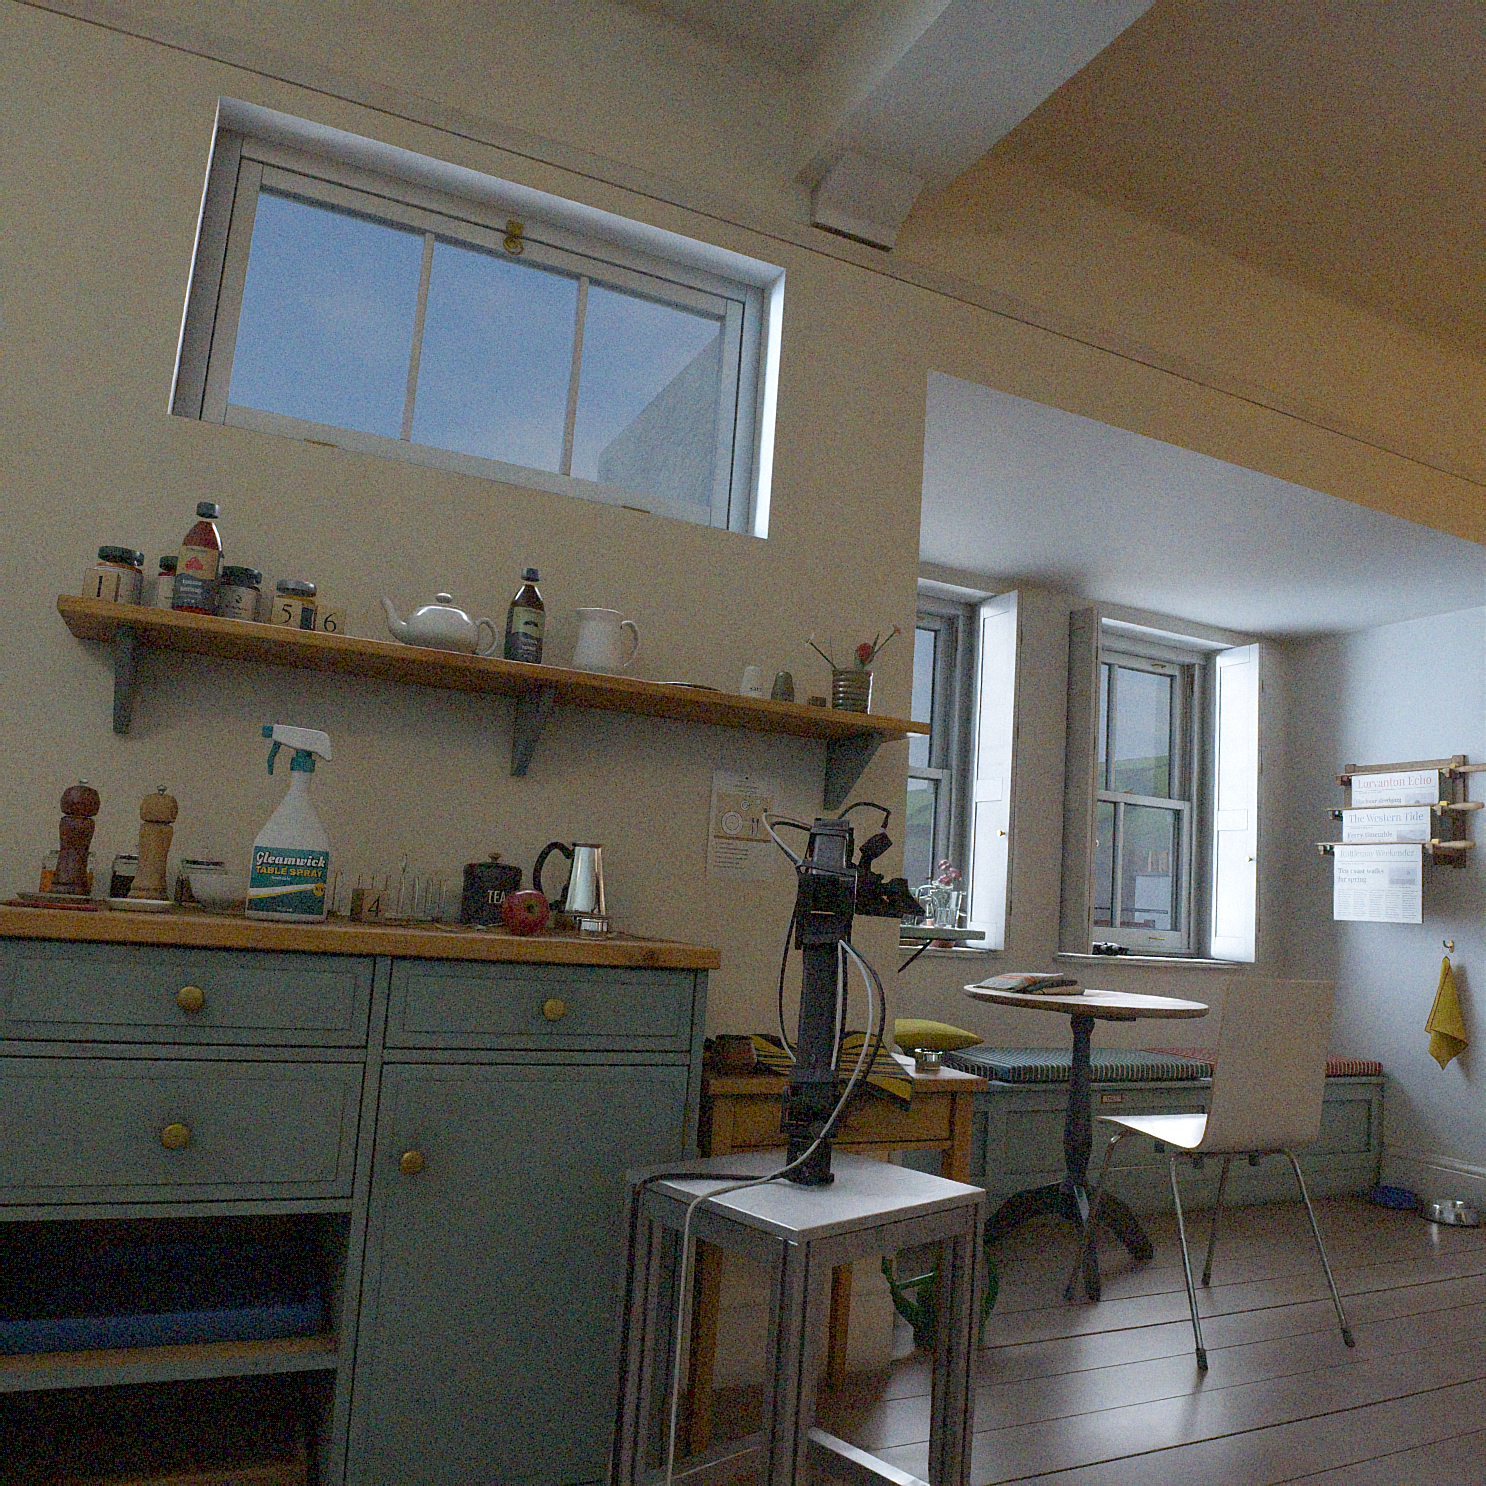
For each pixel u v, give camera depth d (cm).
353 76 207.8
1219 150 264.6
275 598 177.9
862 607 247.7
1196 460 300.8
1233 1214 374.8
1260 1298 289.0
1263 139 259.3
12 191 184.4
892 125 228.9
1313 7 219.3
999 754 408.4
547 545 218.9
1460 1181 388.5
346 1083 150.1
